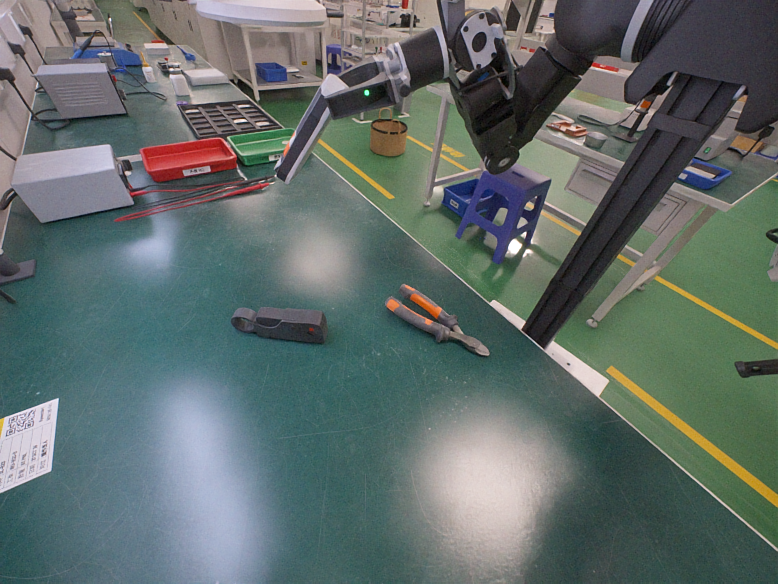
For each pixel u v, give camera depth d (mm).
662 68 358
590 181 1353
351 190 876
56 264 594
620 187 464
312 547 330
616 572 333
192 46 4307
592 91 1684
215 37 3736
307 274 623
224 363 473
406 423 429
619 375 1393
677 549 351
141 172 864
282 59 4248
